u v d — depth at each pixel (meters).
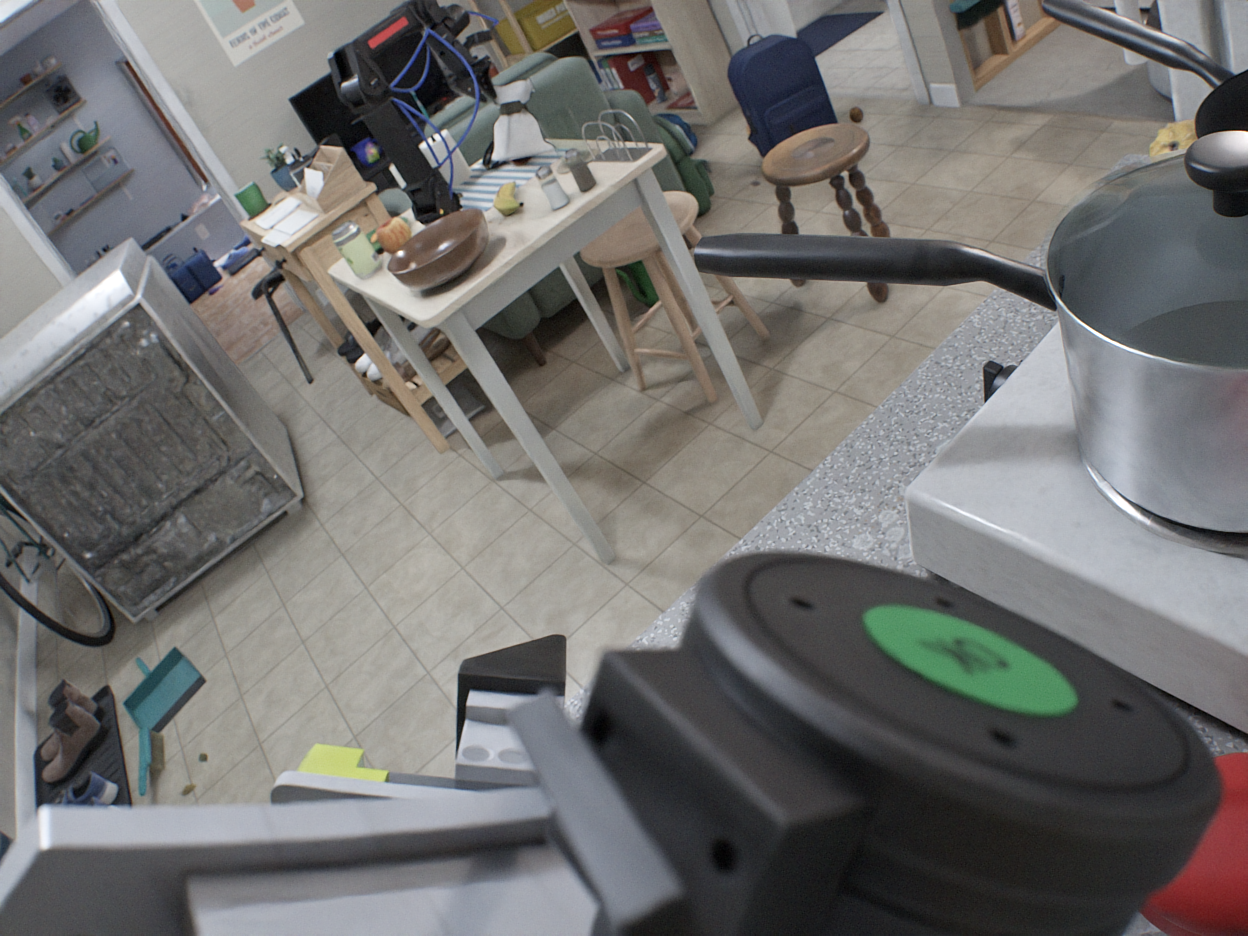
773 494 1.952
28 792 2.218
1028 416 0.438
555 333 2.964
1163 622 0.330
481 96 1.868
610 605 1.908
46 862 0.072
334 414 3.262
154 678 2.411
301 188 2.445
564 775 0.064
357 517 2.629
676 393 2.400
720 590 0.084
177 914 0.082
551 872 0.102
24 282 3.445
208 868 0.083
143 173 5.965
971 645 0.088
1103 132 2.501
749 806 0.058
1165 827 0.059
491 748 0.189
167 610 2.728
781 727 0.067
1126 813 0.059
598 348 2.764
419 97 4.081
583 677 1.784
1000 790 0.059
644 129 2.700
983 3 2.836
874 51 3.816
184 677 2.384
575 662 1.824
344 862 0.092
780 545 0.553
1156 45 0.539
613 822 0.059
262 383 3.885
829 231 2.715
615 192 1.669
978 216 2.434
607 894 0.054
